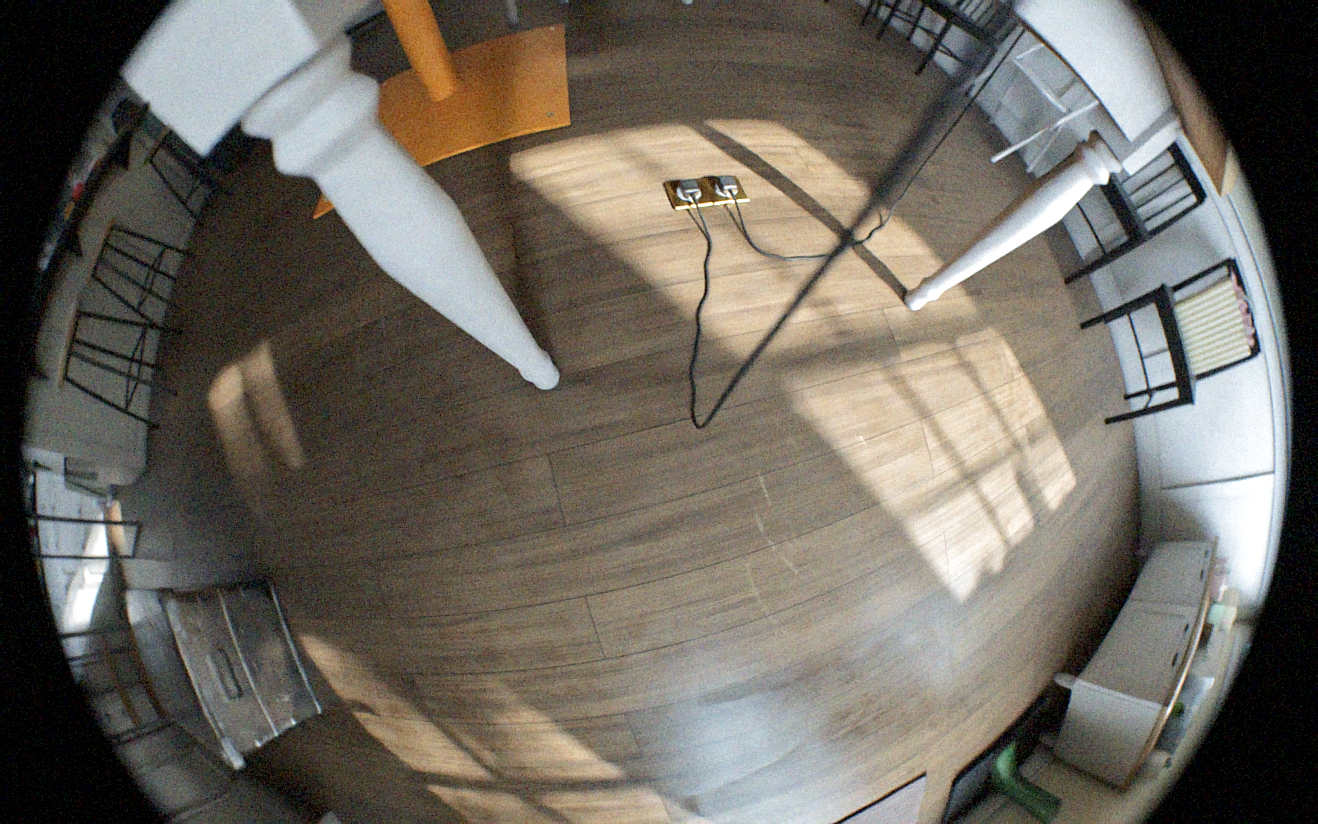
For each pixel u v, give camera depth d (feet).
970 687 1.682
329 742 1.412
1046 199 0.805
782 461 1.969
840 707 1.699
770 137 2.423
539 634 1.763
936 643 1.771
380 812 1.281
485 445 1.935
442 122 2.367
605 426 1.974
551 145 2.336
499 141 2.350
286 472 1.834
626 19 2.869
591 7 2.977
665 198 2.249
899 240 2.288
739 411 2.009
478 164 2.299
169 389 1.700
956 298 2.228
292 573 1.702
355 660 1.630
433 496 1.873
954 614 1.808
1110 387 2.241
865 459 1.984
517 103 2.398
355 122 0.305
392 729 1.540
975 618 1.797
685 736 1.664
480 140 2.301
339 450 1.888
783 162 2.368
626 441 1.964
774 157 2.375
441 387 1.983
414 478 1.885
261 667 1.144
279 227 2.230
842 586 1.851
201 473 1.745
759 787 1.575
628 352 2.048
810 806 1.517
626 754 1.627
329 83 0.222
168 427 1.772
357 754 1.431
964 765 1.496
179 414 1.819
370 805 1.286
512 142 2.345
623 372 2.027
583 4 3.011
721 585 1.845
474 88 2.472
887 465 1.981
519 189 2.246
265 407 1.907
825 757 1.618
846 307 2.151
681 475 1.942
